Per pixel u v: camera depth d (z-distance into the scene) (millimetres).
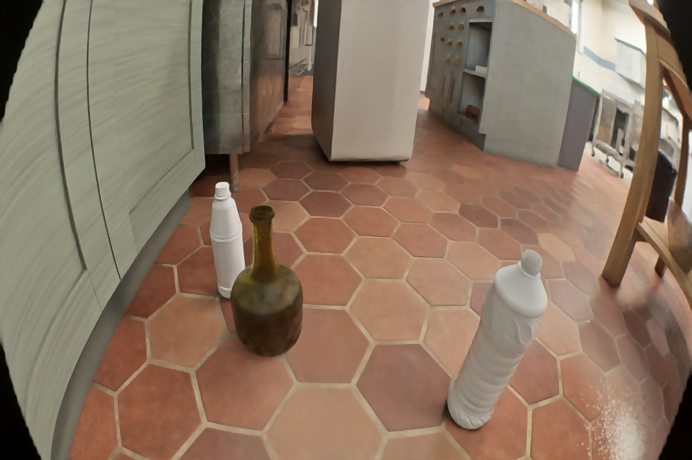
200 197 918
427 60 3605
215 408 394
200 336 496
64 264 257
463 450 378
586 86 1606
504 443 379
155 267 620
